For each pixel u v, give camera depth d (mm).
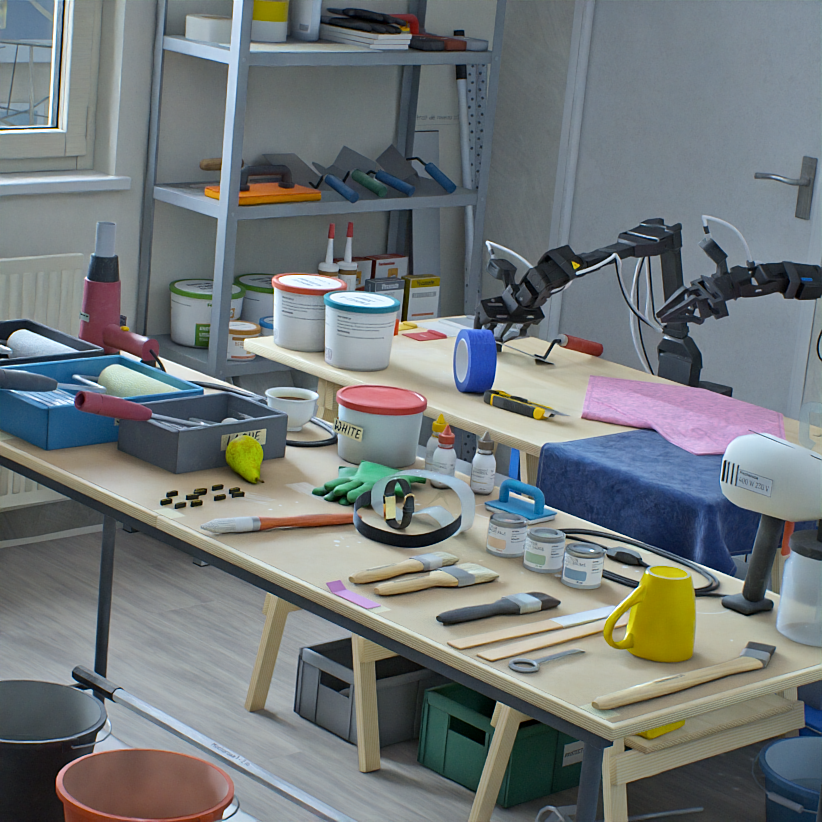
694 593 2996
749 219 5785
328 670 4694
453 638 2997
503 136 6340
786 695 4373
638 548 3441
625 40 6021
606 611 3141
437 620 3041
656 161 5987
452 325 4873
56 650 5020
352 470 3670
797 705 4372
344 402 3716
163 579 5529
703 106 5855
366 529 3367
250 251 5938
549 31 6175
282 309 4536
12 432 3716
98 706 4139
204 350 5663
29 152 5489
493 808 4333
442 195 5884
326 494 3557
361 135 6095
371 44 5677
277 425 3710
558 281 4559
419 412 3722
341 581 3173
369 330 4405
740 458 3145
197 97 5702
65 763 4015
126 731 4631
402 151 6184
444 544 3373
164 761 3968
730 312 5861
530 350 4739
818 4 5564
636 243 4679
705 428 4193
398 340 4716
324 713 4722
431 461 3696
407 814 4374
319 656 4712
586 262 4607
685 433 4157
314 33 5715
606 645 3024
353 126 6068
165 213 5725
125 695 4352
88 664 4959
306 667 4749
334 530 3390
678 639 2978
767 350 5787
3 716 4213
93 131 5624
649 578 2981
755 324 5806
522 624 3072
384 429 3703
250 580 3278
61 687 4210
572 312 6260
